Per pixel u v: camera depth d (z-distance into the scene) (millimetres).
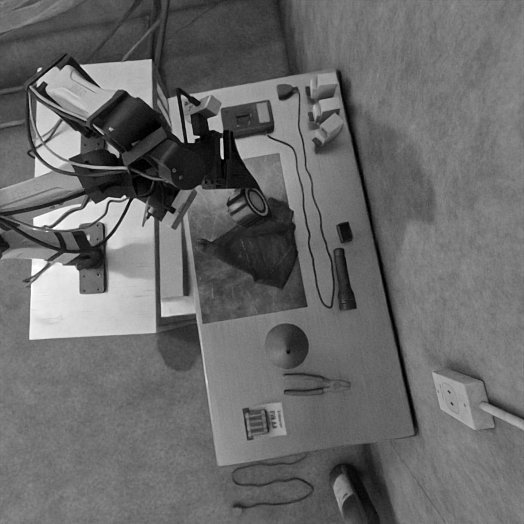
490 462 603
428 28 568
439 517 878
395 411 911
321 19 1170
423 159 652
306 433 914
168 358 1763
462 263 581
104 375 1767
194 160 522
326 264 973
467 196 537
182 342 1771
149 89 1058
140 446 1710
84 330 965
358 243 977
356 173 1005
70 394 1762
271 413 923
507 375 515
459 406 603
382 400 916
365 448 1643
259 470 1668
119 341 1787
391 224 863
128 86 1063
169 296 1553
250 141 1035
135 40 2026
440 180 606
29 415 1757
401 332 918
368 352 935
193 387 1737
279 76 1950
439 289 675
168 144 506
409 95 664
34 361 1794
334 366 934
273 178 1014
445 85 546
